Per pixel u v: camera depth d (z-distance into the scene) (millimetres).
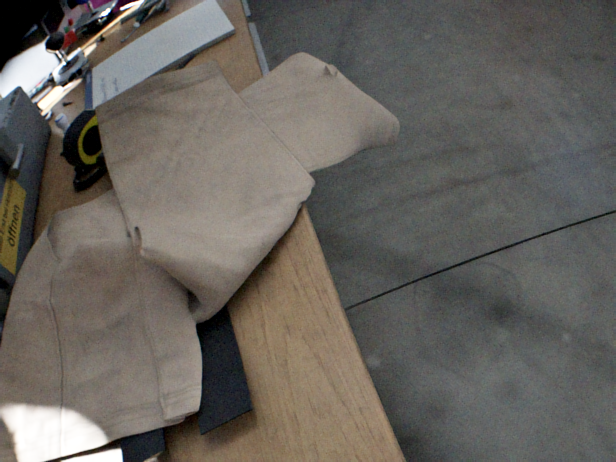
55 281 309
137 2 487
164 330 320
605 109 1508
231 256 317
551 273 1319
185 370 322
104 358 329
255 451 318
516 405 1221
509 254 1333
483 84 1527
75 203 380
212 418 306
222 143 386
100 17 469
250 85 413
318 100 407
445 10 1677
